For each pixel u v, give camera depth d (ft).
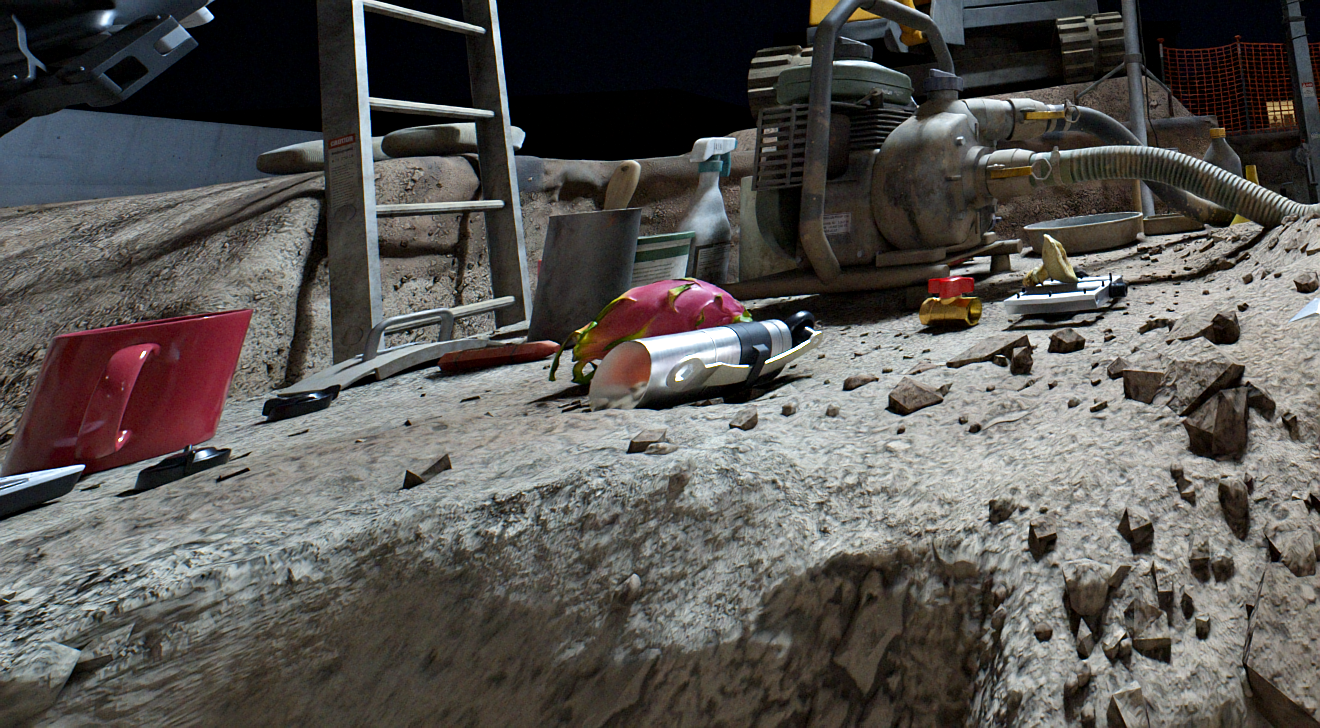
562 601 0.661
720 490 0.762
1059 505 0.708
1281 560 0.606
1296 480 0.713
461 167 5.870
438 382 1.880
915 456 0.870
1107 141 3.391
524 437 0.930
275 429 1.543
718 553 0.713
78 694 0.538
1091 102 10.168
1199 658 0.542
